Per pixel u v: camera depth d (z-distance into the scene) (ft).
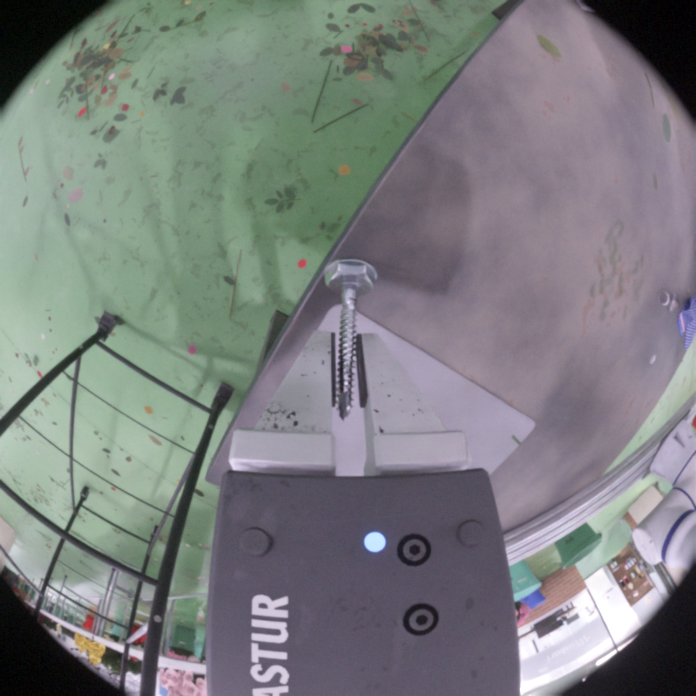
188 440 3.641
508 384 1.205
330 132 2.408
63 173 2.053
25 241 2.240
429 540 0.179
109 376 3.144
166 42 1.675
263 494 0.196
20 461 3.664
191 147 2.292
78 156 2.031
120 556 5.161
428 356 1.090
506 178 0.855
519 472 1.502
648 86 0.587
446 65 2.135
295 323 0.996
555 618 9.016
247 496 0.194
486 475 0.217
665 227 0.958
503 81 0.697
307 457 0.254
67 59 1.318
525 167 0.839
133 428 3.493
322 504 0.196
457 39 1.975
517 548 1.837
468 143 0.800
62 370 1.943
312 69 2.103
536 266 0.996
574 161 0.826
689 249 1.029
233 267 2.840
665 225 0.953
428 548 0.174
